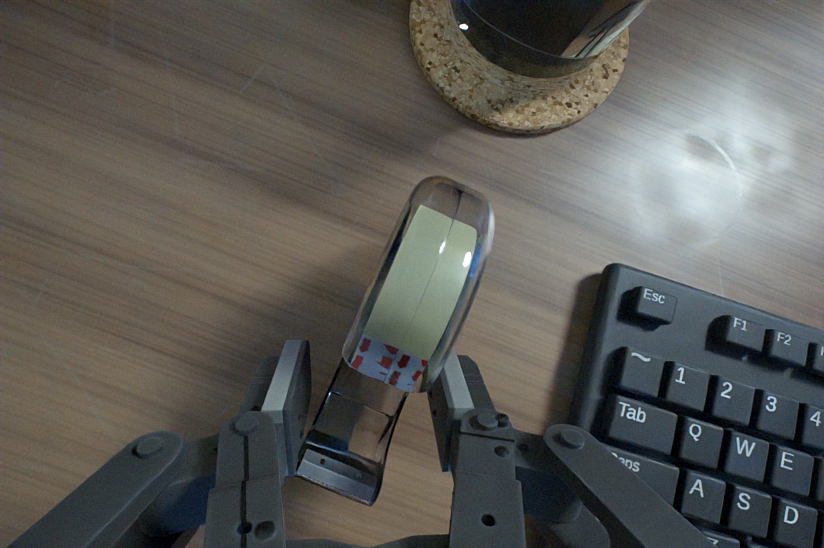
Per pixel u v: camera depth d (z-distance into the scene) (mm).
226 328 166
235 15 182
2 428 154
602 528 99
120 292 164
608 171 191
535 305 180
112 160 169
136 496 80
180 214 169
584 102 187
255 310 168
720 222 193
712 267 190
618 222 188
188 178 172
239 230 171
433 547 75
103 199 167
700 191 194
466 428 100
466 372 130
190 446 98
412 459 167
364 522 162
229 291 168
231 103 177
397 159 181
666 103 198
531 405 174
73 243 164
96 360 160
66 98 171
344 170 178
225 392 163
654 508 82
